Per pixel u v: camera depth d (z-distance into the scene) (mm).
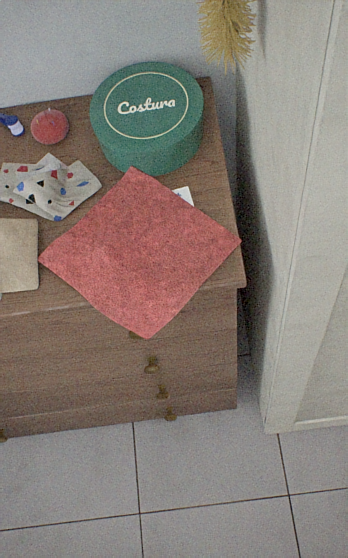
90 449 1719
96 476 1685
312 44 525
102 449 1715
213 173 1043
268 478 1638
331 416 1535
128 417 1616
